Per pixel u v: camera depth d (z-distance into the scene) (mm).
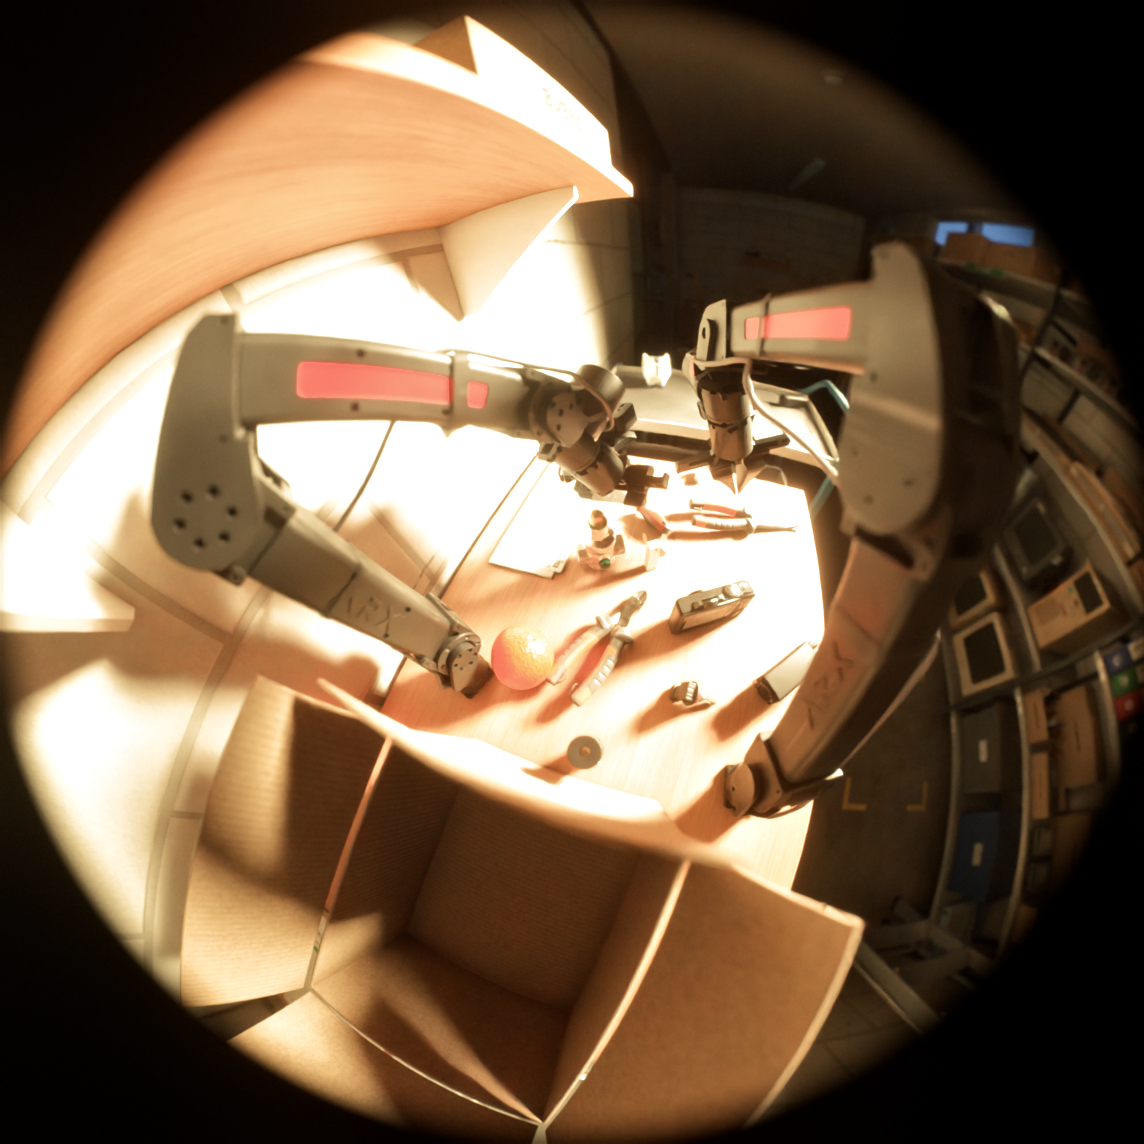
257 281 103
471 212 203
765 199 1569
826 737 128
